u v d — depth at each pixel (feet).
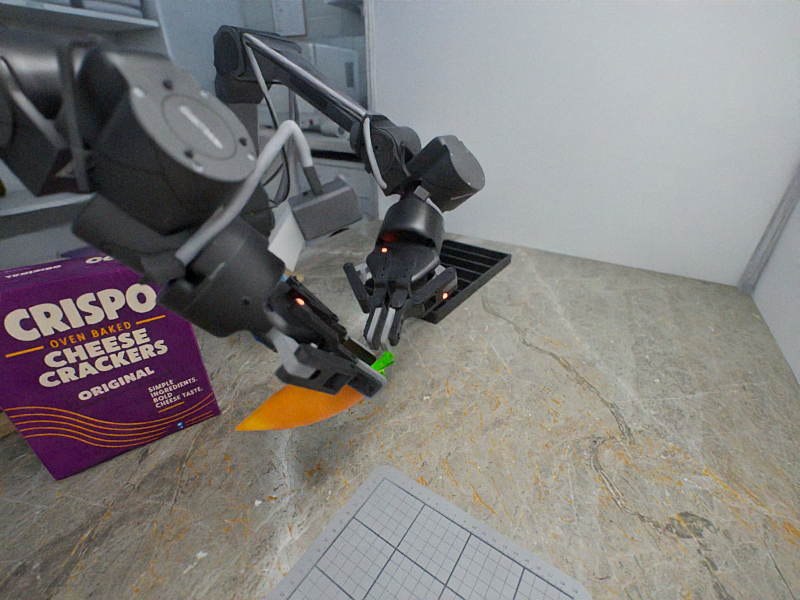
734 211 2.465
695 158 2.450
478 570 1.015
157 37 4.727
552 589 0.978
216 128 0.598
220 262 0.696
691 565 1.042
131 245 0.652
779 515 1.173
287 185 1.942
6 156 0.625
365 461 1.326
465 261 2.803
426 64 3.053
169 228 0.648
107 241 0.644
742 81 2.194
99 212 0.615
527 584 0.988
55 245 5.159
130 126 0.504
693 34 2.213
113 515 1.144
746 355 1.915
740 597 0.977
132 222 0.638
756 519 1.160
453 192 1.320
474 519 1.139
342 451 1.362
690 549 1.080
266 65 1.591
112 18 4.233
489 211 3.317
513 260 3.004
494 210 3.290
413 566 1.022
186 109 0.564
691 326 2.155
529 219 3.168
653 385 1.702
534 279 2.691
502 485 1.251
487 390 1.658
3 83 0.551
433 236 1.296
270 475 1.272
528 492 1.230
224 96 1.833
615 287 2.593
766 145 2.258
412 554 1.049
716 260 2.629
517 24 2.627
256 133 2.022
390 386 1.672
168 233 0.660
